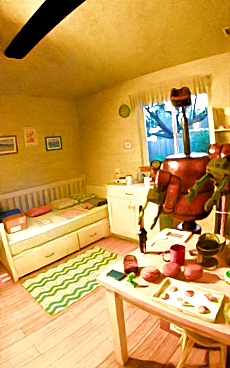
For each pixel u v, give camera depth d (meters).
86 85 2.911
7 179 2.874
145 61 2.155
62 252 2.524
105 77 2.637
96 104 3.403
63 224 2.547
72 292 1.844
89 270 2.231
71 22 1.264
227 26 1.303
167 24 1.361
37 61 1.849
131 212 2.753
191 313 0.612
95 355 1.113
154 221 0.987
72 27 1.335
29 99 3.038
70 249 2.619
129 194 2.668
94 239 2.941
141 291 0.804
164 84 2.413
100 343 1.218
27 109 3.031
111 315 0.962
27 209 3.142
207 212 1.351
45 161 3.353
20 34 1.229
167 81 2.362
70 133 3.702
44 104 3.252
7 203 2.886
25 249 2.155
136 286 0.843
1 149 2.768
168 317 0.716
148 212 2.560
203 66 2.060
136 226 2.746
